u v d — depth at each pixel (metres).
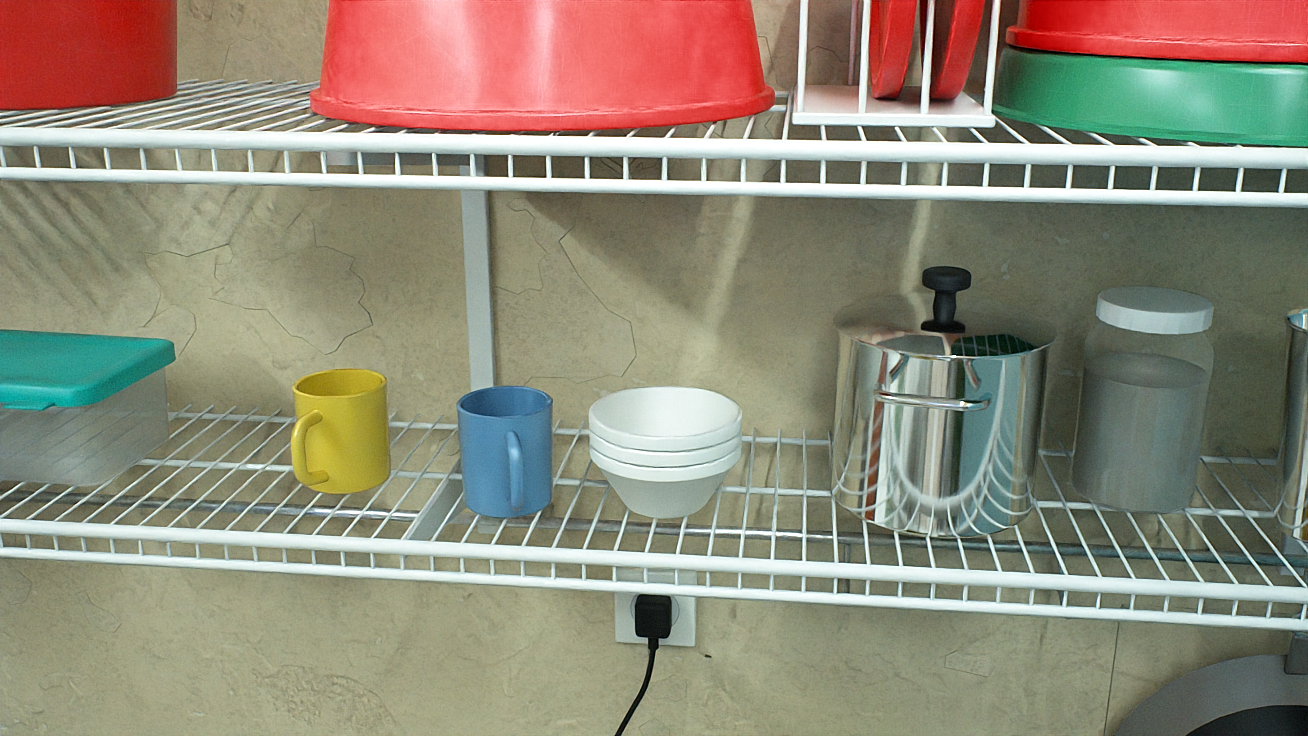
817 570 0.904
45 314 1.224
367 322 1.188
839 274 1.121
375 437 1.021
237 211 1.168
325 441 1.003
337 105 0.799
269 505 1.217
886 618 1.224
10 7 0.841
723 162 1.102
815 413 1.165
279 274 1.183
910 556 1.200
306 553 1.277
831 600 0.912
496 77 0.749
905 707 1.253
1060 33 0.788
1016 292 1.108
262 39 1.114
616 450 0.939
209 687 1.343
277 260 1.178
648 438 0.923
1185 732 1.153
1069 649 1.212
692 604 1.232
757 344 1.151
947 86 0.814
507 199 1.135
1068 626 1.204
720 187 0.735
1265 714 1.126
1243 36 0.708
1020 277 1.103
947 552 1.194
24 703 1.379
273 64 1.120
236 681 1.337
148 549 1.297
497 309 1.168
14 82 0.860
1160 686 1.215
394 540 0.942
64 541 1.306
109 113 0.861
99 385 1.008
